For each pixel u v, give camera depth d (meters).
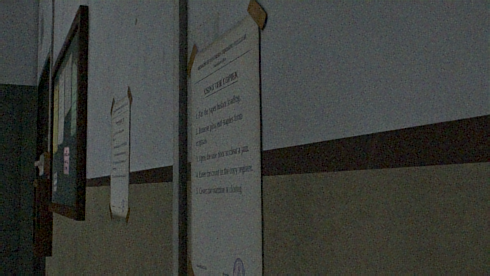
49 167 2.462
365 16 0.376
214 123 0.633
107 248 1.244
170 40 0.817
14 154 3.729
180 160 0.725
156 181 0.868
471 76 0.290
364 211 0.371
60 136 2.145
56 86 2.373
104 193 1.298
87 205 1.546
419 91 0.326
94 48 1.503
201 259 0.662
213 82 0.640
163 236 0.823
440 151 0.308
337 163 0.402
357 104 0.382
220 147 0.614
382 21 0.359
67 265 1.955
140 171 0.969
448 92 0.304
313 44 0.439
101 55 1.392
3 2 3.933
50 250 2.519
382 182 0.354
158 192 0.855
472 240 0.286
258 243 0.518
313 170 0.433
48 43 3.080
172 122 0.796
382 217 0.353
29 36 3.995
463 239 0.291
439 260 0.307
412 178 0.329
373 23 0.368
